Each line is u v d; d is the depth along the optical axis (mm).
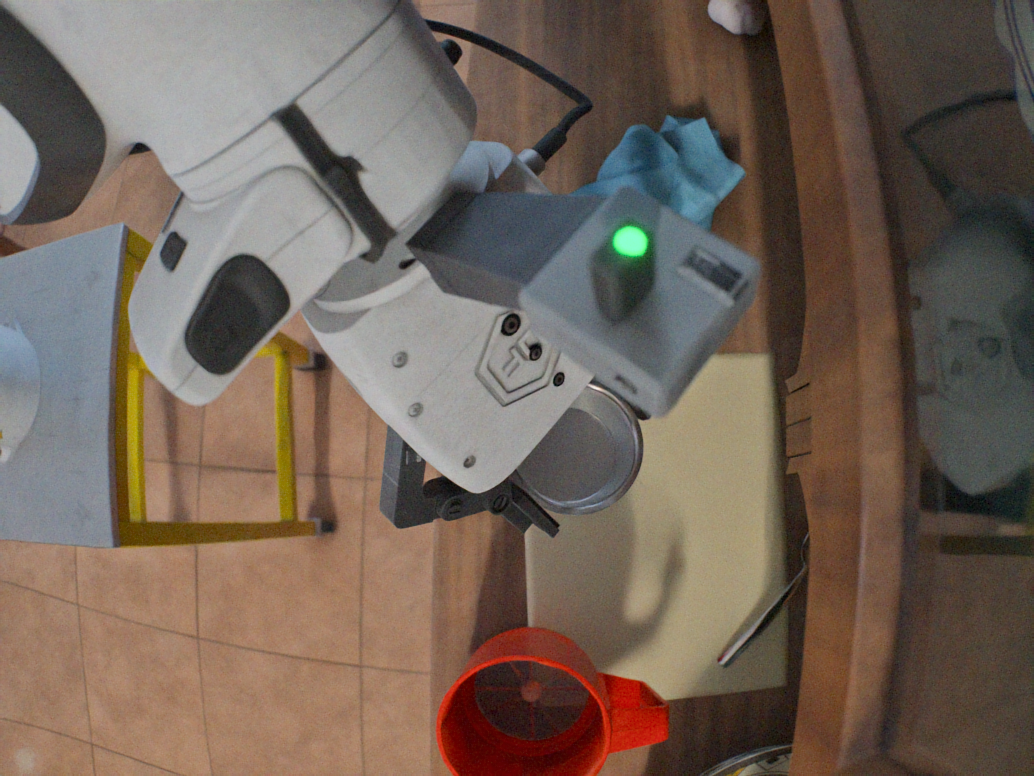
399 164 173
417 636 1368
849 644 139
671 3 630
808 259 184
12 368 621
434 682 522
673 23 625
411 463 264
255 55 141
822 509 167
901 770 111
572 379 274
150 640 1368
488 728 504
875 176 150
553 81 259
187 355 165
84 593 1388
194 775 1302
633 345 131
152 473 1441
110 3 115
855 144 154
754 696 512
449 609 532
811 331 181
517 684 520
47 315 684
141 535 699
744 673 516
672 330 132
